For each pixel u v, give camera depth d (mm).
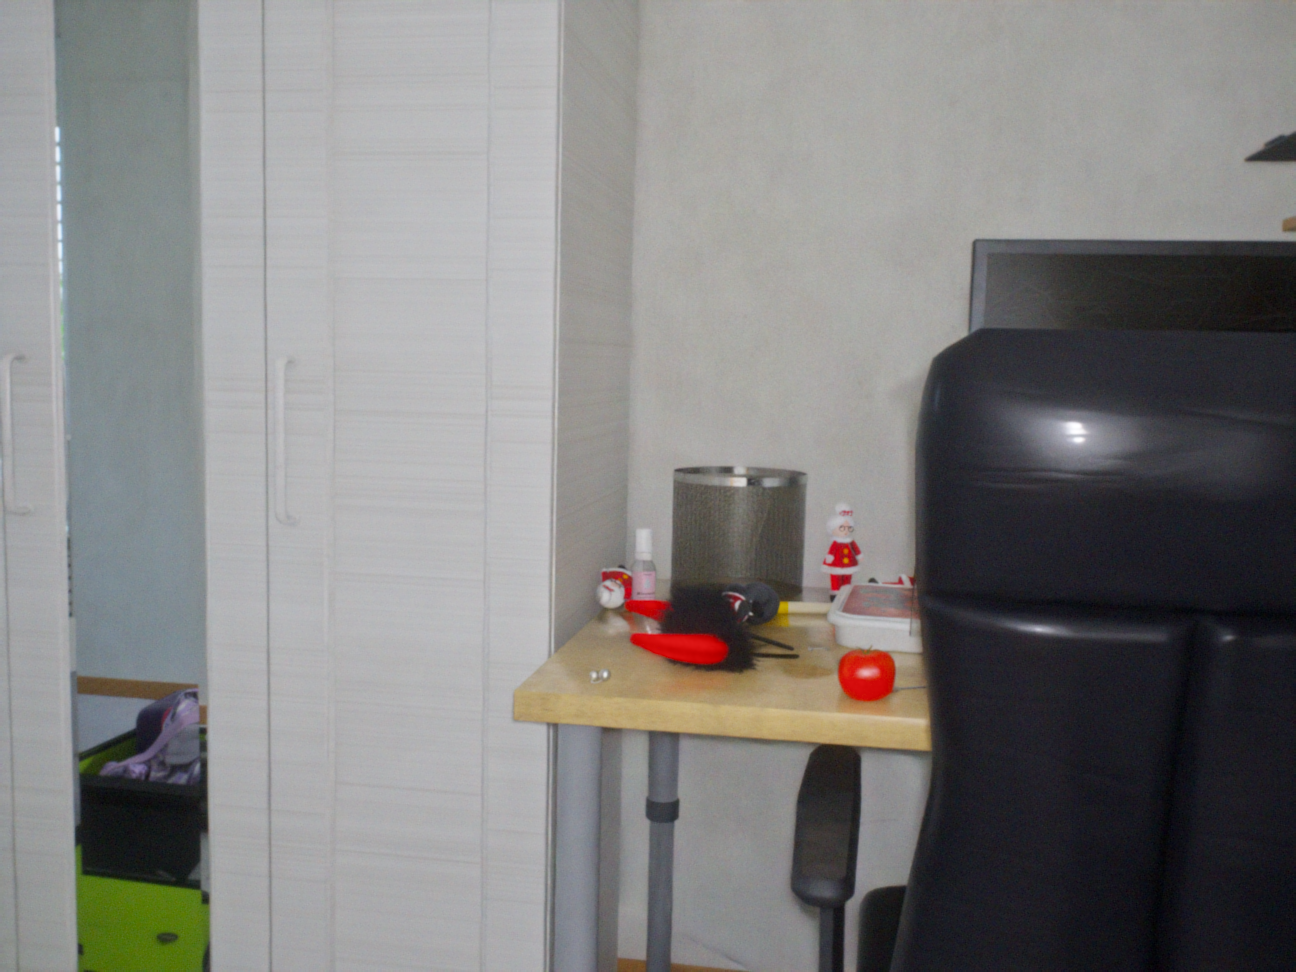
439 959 1673
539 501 1579
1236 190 1890
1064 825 994
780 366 2033
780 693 1376
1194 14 1876
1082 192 1928
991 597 977
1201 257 1744
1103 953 1017
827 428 2029
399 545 1625
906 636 1578
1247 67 1871
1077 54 1910
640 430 2083
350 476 1627
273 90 1587
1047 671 966
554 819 1658
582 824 1405
